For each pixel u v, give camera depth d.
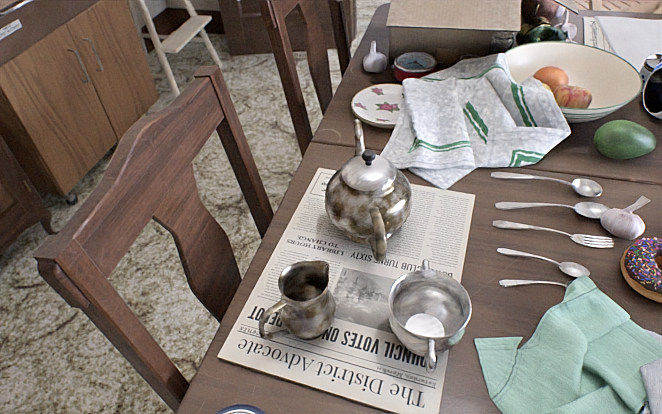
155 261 1.774
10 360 1.513
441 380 0.596
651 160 0.878
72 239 0.480
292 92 1.092
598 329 0.629
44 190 1.910
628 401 0.548
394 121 0.975
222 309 0.789
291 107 1.123
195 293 0.720
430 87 1.012
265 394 0.603
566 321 0.633
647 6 2.114
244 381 0.617
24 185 1.694
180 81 2.738
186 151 0.666
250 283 0.729
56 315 1.626
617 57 0.987
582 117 0.887
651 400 0.557
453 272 0.714
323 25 2.797
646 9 2.124
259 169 2.126
